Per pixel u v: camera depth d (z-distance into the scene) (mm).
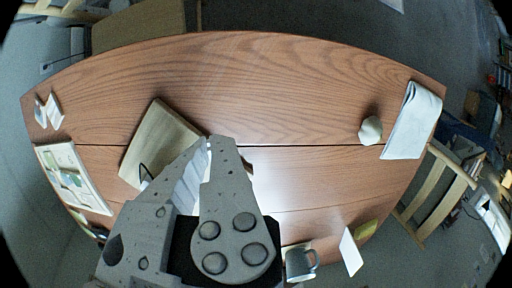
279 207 326
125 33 364
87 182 251
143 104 206
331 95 224
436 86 220
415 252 569
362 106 235
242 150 255
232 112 225
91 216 336
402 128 256
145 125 207
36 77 287
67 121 192
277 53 193
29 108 142
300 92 219
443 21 630
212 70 196
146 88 196
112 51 160
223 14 725
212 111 222
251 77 205
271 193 304
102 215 329
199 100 213
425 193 456
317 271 628
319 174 293
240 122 233
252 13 736
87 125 205
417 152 296
